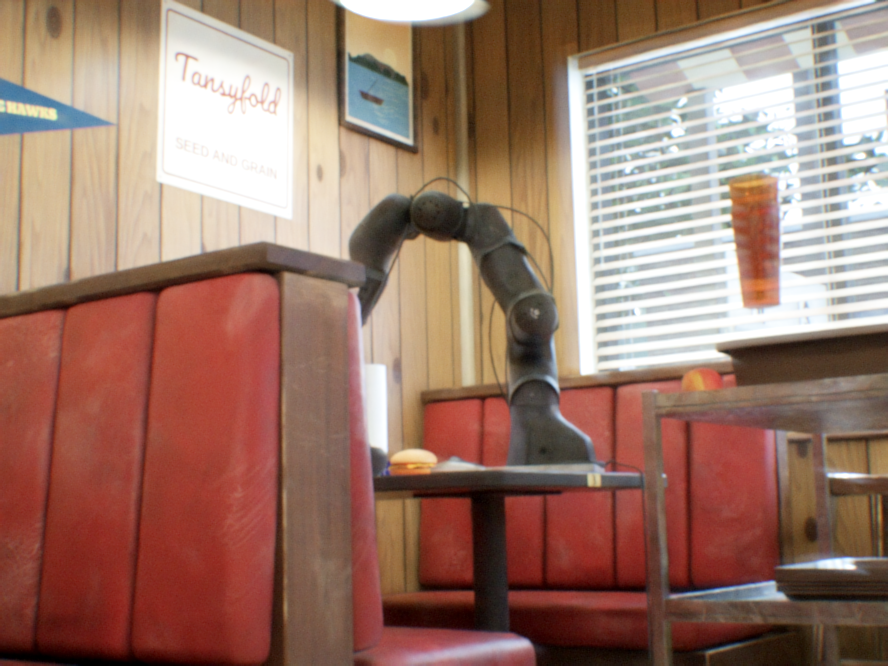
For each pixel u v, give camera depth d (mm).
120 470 1954
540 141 4205
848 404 1980
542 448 2793
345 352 1992
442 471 2527
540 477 2518
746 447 3353
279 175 3633
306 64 3783
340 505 1944
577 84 4204
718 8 3868
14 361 2172
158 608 1847
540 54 4240
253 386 1836
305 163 3732
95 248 3076
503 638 2307
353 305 2030
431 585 3887
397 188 4080
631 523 3511
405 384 4005
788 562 3352
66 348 2092
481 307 4277
